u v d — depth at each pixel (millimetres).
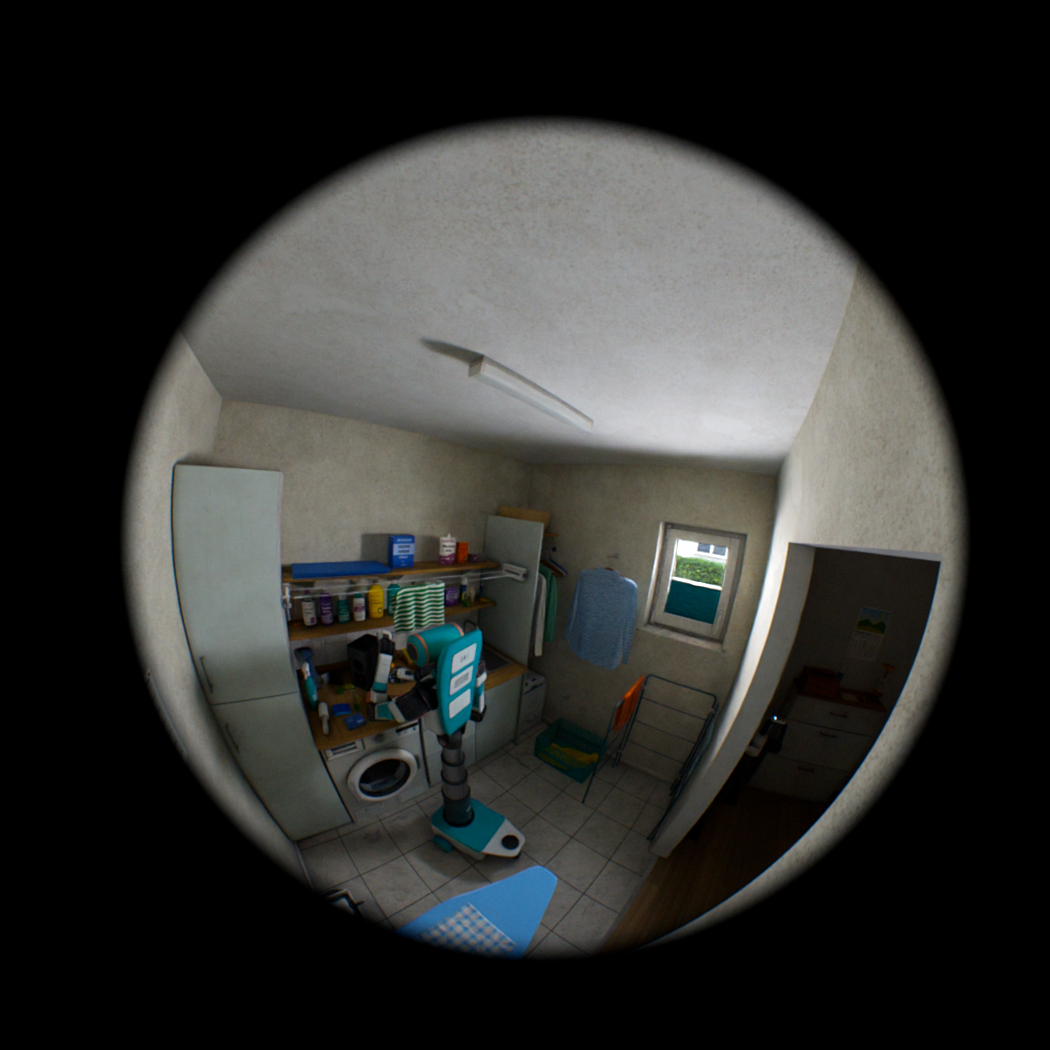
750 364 481
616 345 566
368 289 359
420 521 1800
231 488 568
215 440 722
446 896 653
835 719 1077
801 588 786
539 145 114
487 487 2209
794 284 216
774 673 823
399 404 1102
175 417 334
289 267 228
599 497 2138
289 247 185
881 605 1094
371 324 485
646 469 1894
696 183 129
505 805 1409
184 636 424
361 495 1450
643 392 798
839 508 352
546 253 306
